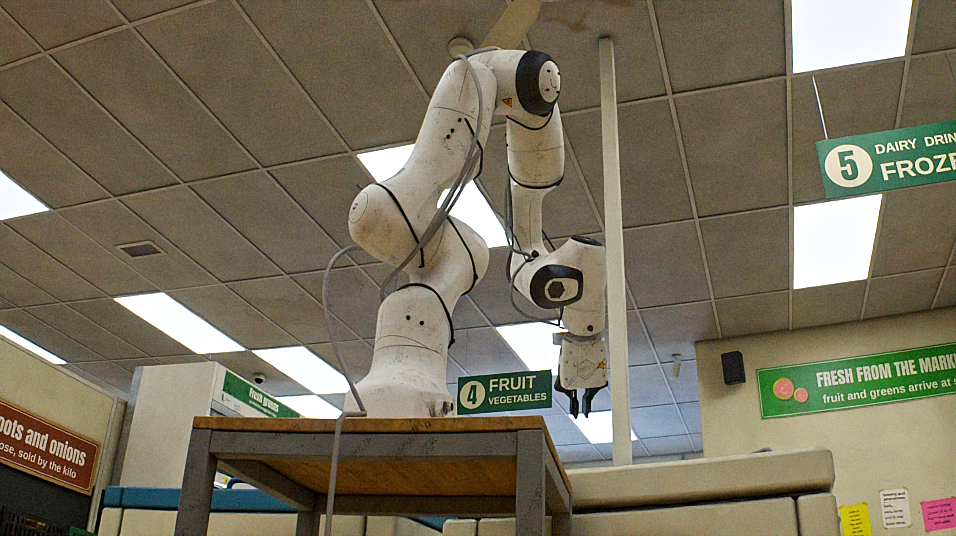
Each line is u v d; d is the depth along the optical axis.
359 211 1.125
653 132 4.159
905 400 5.888
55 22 3.347
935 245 5.272
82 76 3.677
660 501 1.163
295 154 4.282
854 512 5.582
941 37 3.550
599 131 4.147
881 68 3.739
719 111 4.020
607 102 3.354
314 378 7.349
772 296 5.893
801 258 5.366
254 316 6.146
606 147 3.237
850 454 5.807
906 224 5.015
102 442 3.807
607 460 9.978
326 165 4.379
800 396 6.132
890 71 3.756
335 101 3.906
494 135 4.166
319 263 5.372
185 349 6.806
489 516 1.166
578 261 1.514
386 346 1.075
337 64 3.675
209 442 0.879
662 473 1.174
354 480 1.093
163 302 5.929
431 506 1.160
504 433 0.861
